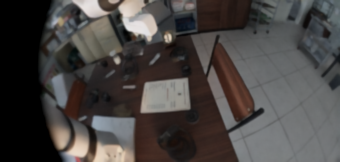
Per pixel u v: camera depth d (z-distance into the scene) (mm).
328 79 1328
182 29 2041
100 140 184
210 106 398
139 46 603
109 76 482
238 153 810
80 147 100
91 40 1229
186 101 408
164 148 260
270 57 1704
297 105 1082
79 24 1004
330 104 970
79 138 109
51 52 685
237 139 906
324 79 1337
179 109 386
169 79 480
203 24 1948
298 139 787
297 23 3110
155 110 377
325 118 849
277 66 1561
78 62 1487
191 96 425
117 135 278
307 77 1391
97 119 299
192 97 423
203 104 403
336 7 1432
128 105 382
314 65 1601
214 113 379
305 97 1144
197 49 1805
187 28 1990
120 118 326
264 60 1648
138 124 334
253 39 2061
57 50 821
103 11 185
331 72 1458
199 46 1861
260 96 1220
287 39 2197
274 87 1297
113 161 190
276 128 933
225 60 496
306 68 1538
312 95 1148
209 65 710
